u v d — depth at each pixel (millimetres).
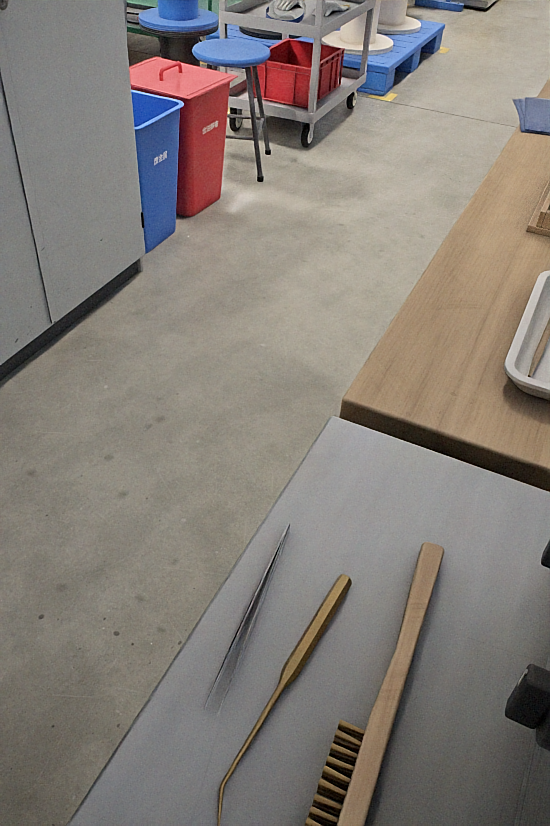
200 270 2299
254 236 2489
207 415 1774
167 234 2438
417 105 3617
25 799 1092
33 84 1570
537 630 395
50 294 1859
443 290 663
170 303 2146
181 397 1821
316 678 368
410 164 3036
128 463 1637
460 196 2814
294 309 2152
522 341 572
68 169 1767
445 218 2661
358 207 2699
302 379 1898
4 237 1643
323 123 3362
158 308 2123
